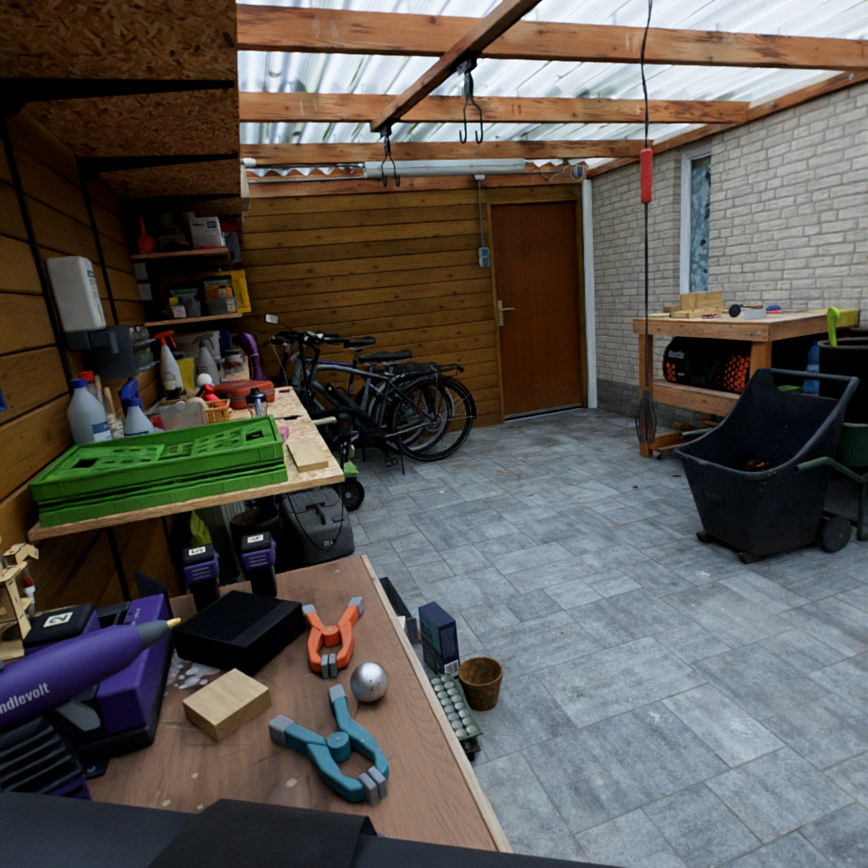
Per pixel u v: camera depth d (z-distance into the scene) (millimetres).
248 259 4675
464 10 2144
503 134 3966
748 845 1366
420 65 2654
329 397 4190
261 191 4578
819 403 2660
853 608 2228
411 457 4601
